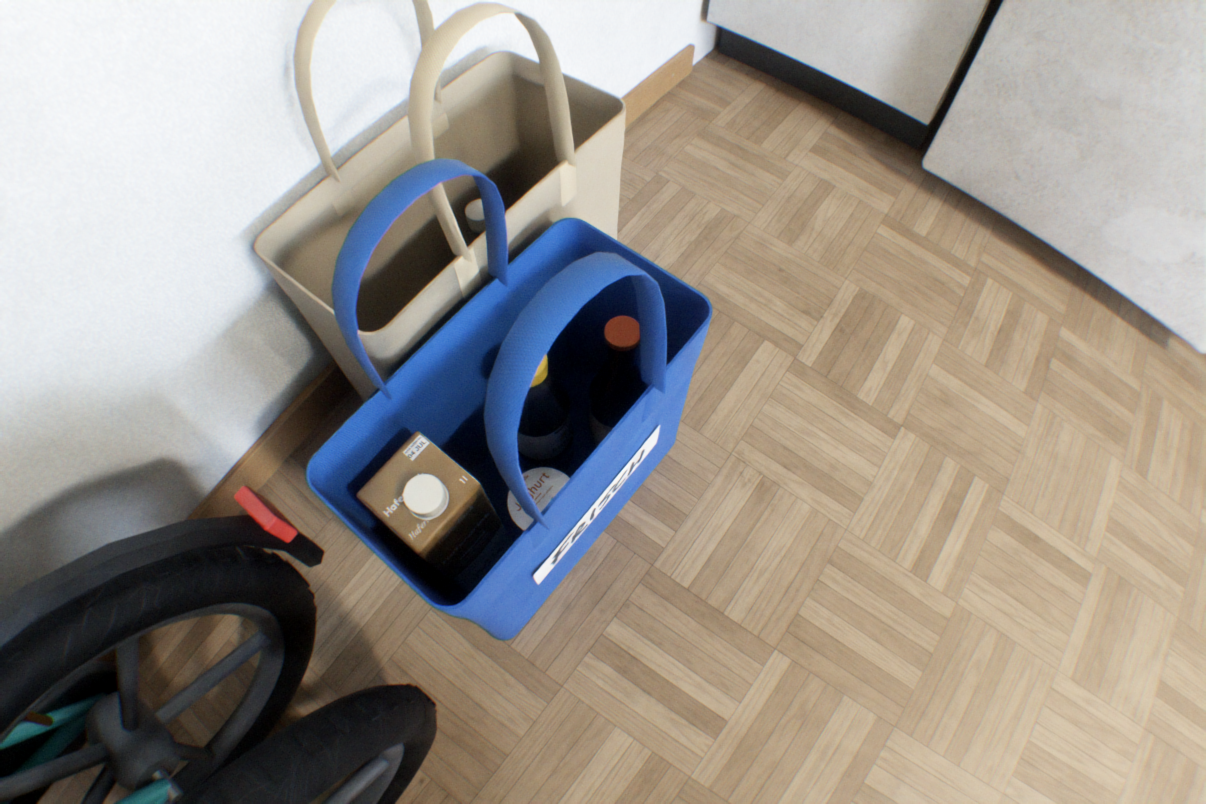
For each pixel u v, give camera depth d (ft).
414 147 1.290
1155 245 2.307
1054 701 1.960
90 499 1.589
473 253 1.602
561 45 2.379
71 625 0.912
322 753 0.986
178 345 1.641
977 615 2.118
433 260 2.389
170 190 1.358
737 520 2.283
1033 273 2.858
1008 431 2.460
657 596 2.157
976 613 2.122
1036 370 2.600
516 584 1.636
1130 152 2.112
